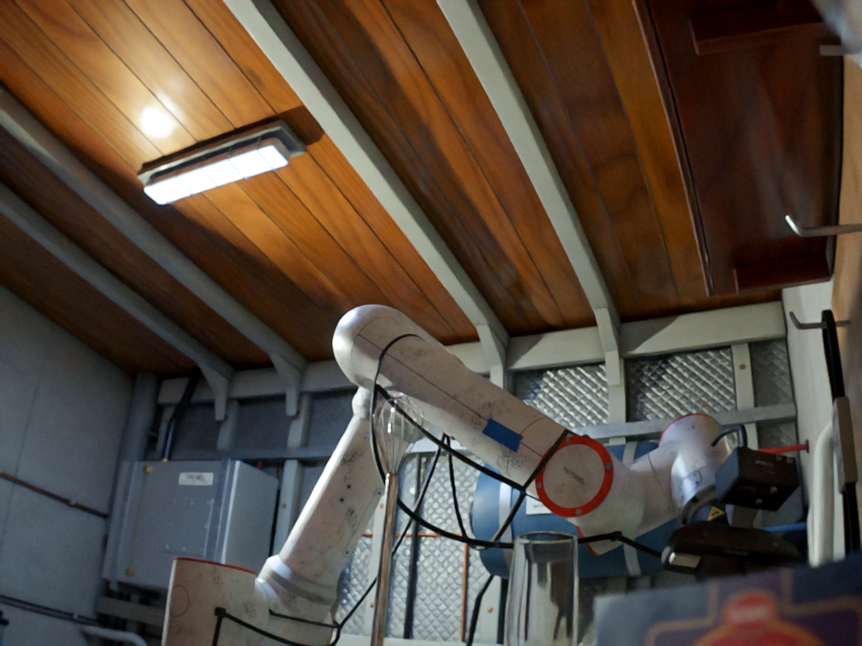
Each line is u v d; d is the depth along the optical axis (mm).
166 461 2326
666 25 557
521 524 1608
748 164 701
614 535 705
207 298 2108
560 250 1813
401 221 1694
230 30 1293
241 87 1427
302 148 1550
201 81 1417
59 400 2484
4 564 2110
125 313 2369
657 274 1852
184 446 2691
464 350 2245
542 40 1252
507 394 773
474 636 1891
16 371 2315
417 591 2028
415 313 2163
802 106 612
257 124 1523
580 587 1831
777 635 153
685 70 600
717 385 1914
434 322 2197
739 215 781
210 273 2084
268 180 1689
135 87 1438
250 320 2252
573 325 2127
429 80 1375
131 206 1824
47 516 2334
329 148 1573
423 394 810
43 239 1908
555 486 665
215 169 1565
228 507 2121
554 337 2127
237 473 2173
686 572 590
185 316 2337
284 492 2337
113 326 2470
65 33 1300
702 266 886
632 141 1448
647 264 1819
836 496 1010
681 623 183
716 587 177
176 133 1564
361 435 1004
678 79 611
